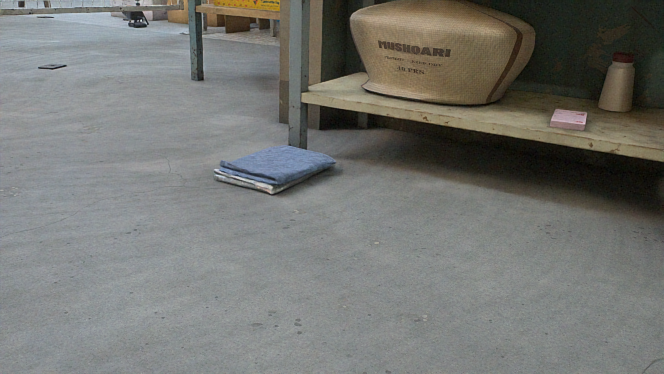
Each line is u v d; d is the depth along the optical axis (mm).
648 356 712
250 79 2178
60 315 750
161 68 2321
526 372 677
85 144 1401
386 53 1257
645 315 795
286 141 1476
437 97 1232
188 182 1194
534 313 791
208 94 1929
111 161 1296
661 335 753
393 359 691
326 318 764
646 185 1267
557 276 886
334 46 1562
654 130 1110
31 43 2800
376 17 1249
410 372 670
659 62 1267
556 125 1103
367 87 1329
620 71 1223
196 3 2042
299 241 966
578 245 986
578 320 779
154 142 1433
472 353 706
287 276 860
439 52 1175
